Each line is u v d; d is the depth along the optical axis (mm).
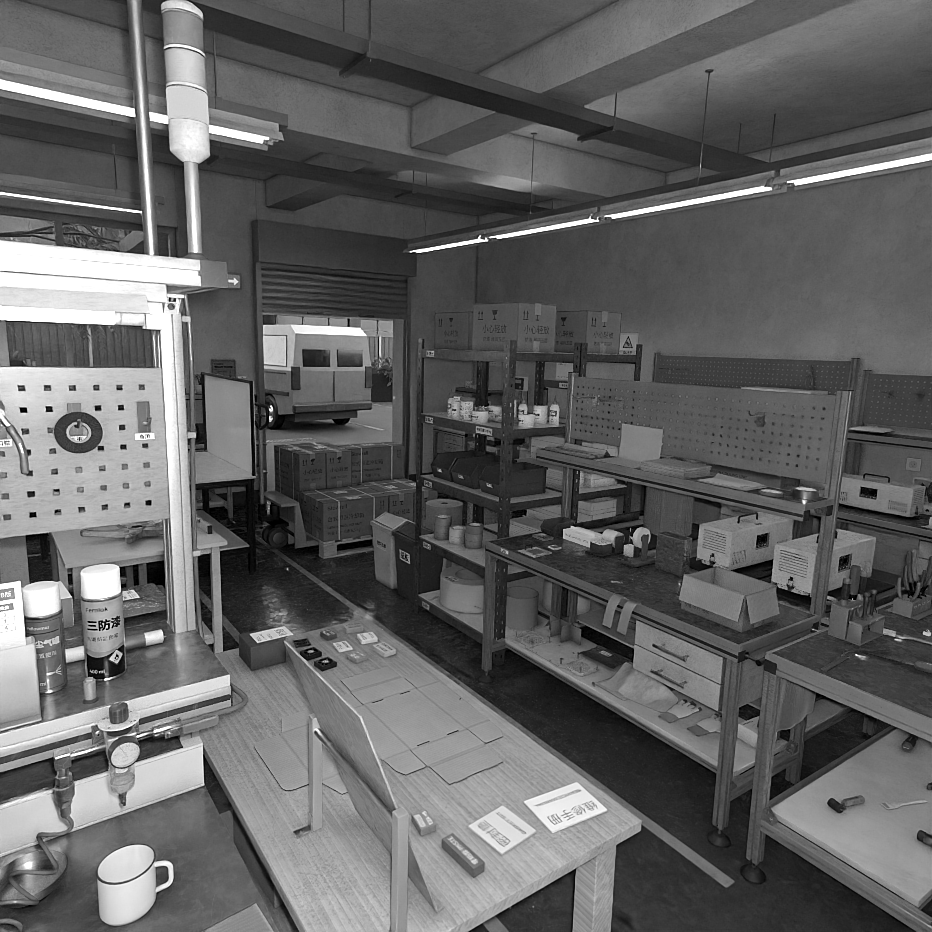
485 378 4499
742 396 2840
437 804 1505
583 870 1492
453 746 1714
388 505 5849
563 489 3759
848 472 5069
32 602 1152
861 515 4362
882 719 1951
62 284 963
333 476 6046
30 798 1295
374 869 1319
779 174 3635
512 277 7978
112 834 1342
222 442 5634
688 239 6012
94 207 4856
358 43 2923
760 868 2391
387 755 1670
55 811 1325
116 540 3426
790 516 2502
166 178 6384
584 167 5582
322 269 7314
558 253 7331
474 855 1333
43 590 1157
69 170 5952
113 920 1135
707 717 2921
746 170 3746
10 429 1182
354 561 5524
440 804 1505
